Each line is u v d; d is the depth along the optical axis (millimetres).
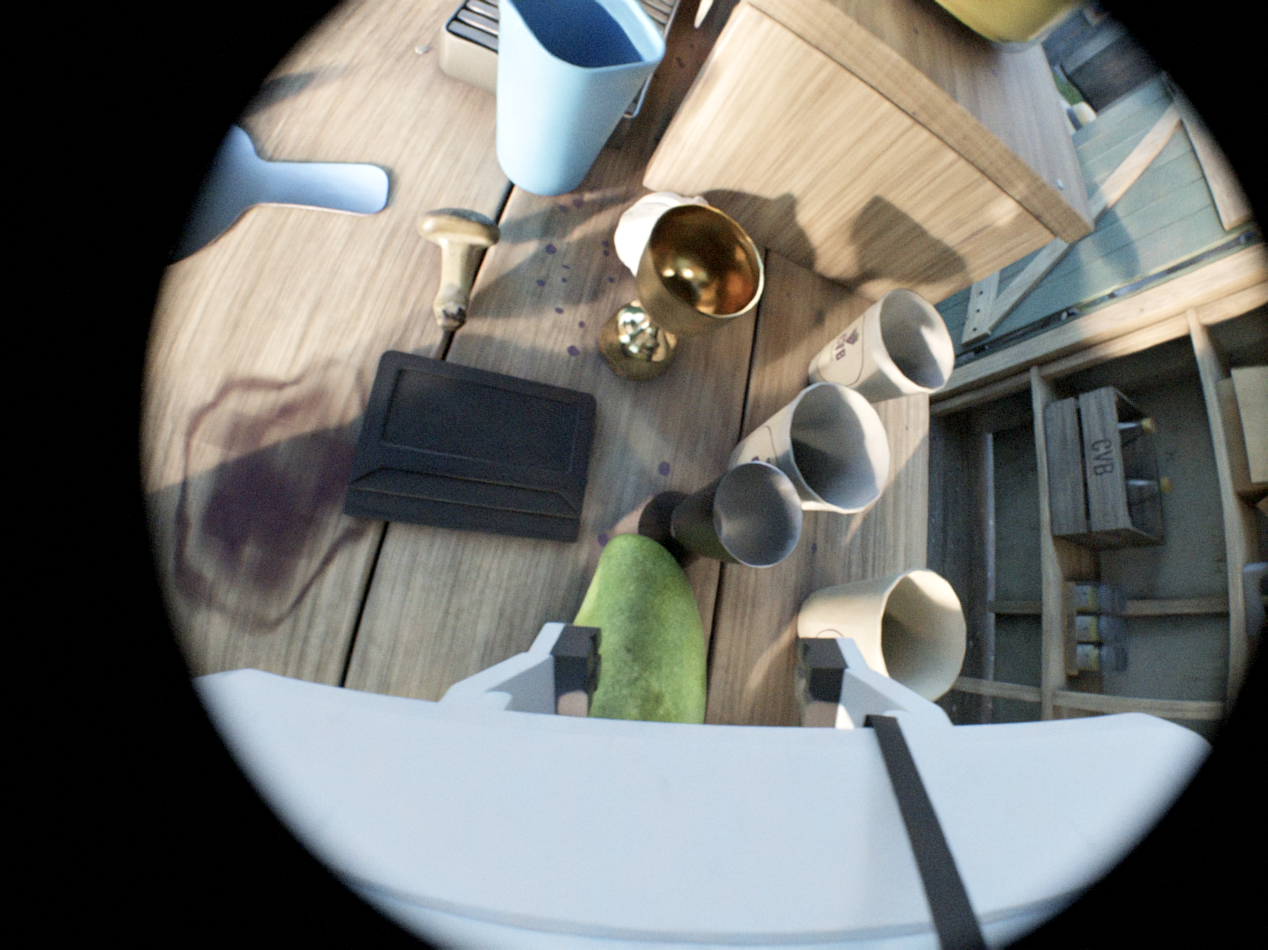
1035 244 300
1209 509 1188
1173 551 1246
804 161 275
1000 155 248
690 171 294
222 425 181
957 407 1708
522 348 251
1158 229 1178
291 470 191
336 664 184
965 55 251
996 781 73
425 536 212
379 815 60
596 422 261
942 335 302
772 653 279
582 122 220
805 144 265
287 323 202
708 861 60
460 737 77
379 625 195
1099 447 1223
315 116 222
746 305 214
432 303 235
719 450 293
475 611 215
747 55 222
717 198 311
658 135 326
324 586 189
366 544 200
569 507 239
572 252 277
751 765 77
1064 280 1406
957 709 1543
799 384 334
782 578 293
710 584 271
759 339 327
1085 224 277
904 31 221
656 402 280
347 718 77
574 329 267
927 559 1622
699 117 258
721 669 263
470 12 263
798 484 226
